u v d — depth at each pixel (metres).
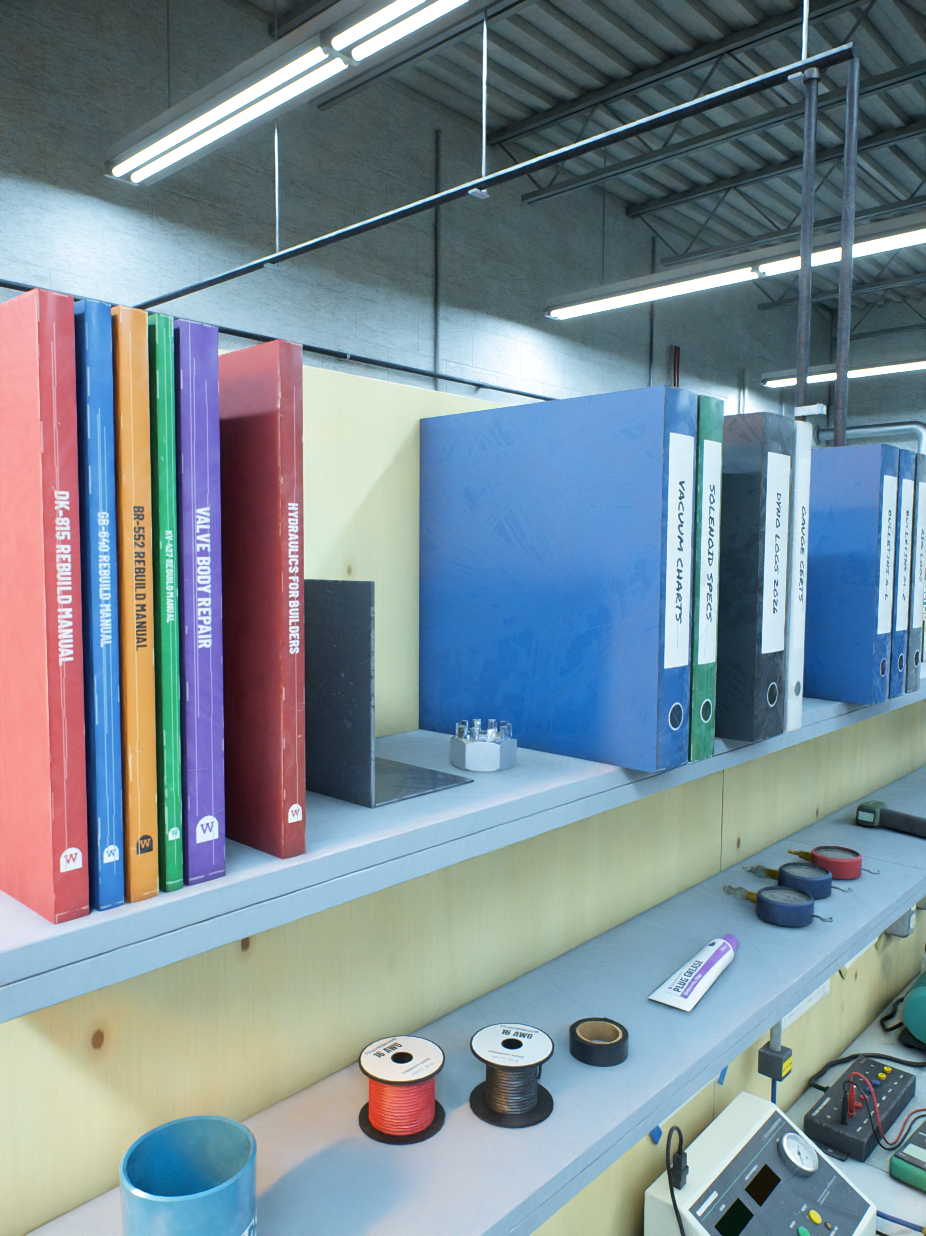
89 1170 0.666
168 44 2.979
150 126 2.980
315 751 0.642
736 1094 1.461
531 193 4.668
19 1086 0.625
